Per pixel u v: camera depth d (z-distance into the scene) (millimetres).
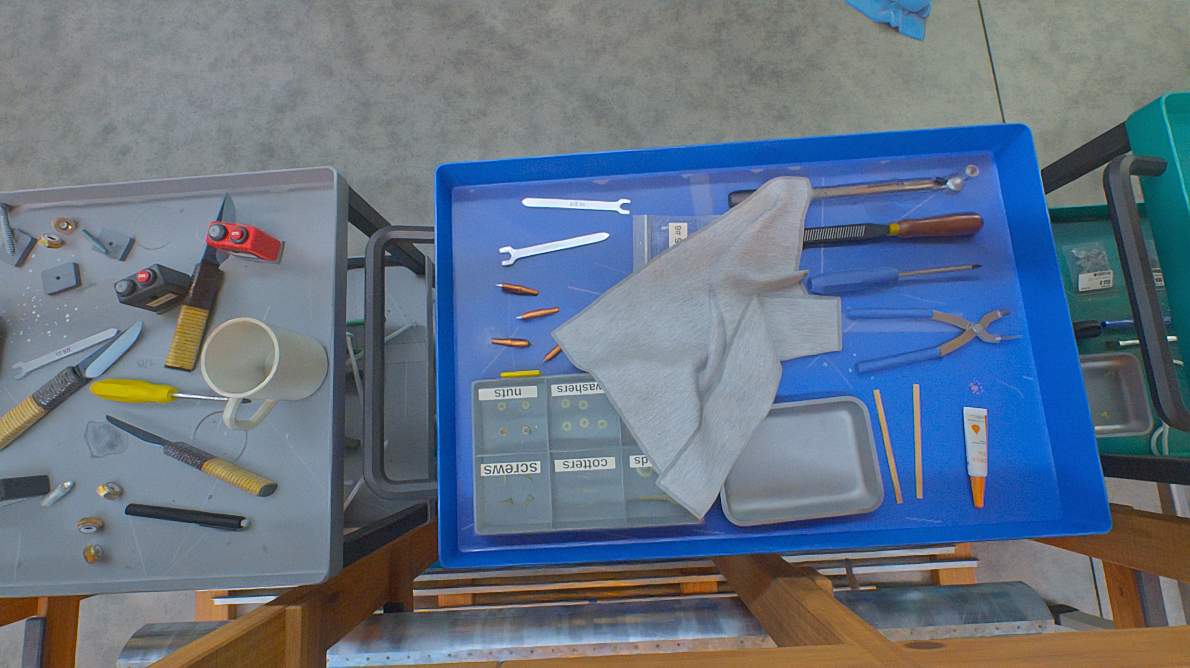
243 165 1563
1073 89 1504
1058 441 581
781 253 632
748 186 654
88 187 633
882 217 641
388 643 798
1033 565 1309
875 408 605
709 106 1537
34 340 635
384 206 1525
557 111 1553
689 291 624
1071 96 1501
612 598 1334
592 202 653
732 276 611
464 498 607
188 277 627
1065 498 576
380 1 1634
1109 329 904
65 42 1655
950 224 611
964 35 1544
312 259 638
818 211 645
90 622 1371
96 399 621
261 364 608
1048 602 1294
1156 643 393
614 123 1540
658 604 826
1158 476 600
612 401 569
